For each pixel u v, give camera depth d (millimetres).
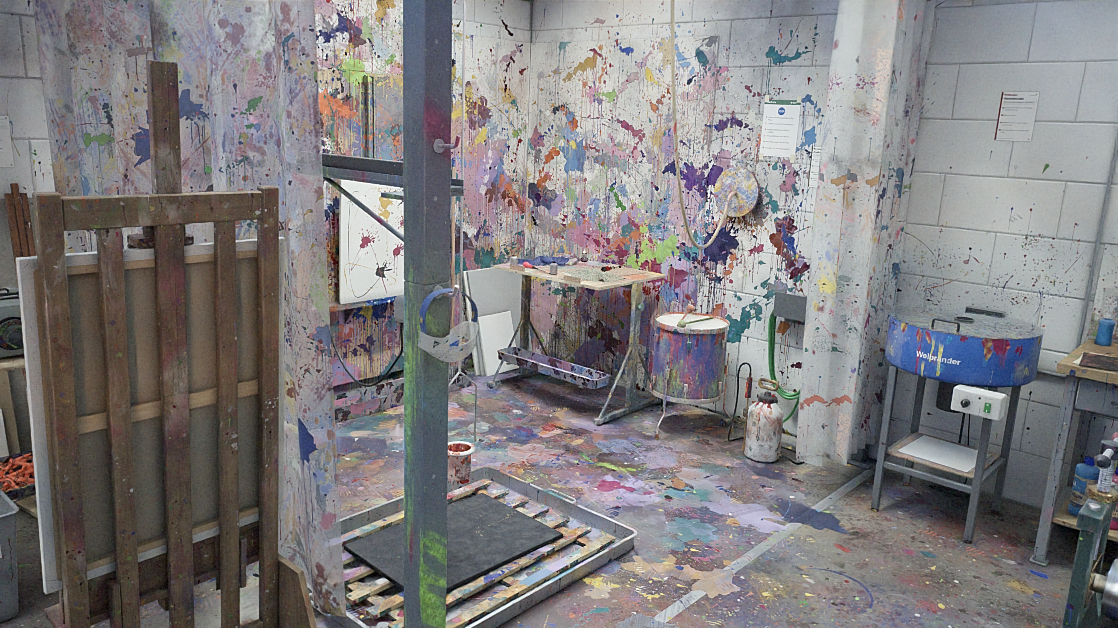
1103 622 1468
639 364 5342
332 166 2381
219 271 2027
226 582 2265
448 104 1889
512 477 3839
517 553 3182
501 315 5655
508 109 5535
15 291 3019
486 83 5352
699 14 4704
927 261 4058
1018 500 3938
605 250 5398
